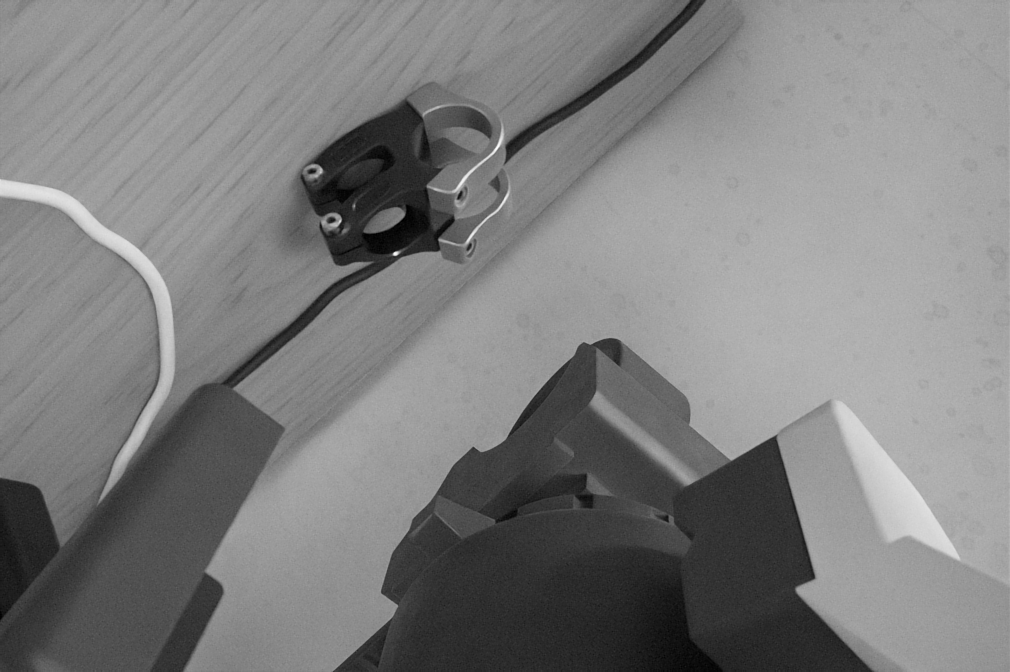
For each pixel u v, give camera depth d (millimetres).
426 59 428
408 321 557
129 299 438
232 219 436
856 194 481
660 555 83
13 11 323
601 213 547
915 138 476
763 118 517
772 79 522
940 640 51
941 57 482
